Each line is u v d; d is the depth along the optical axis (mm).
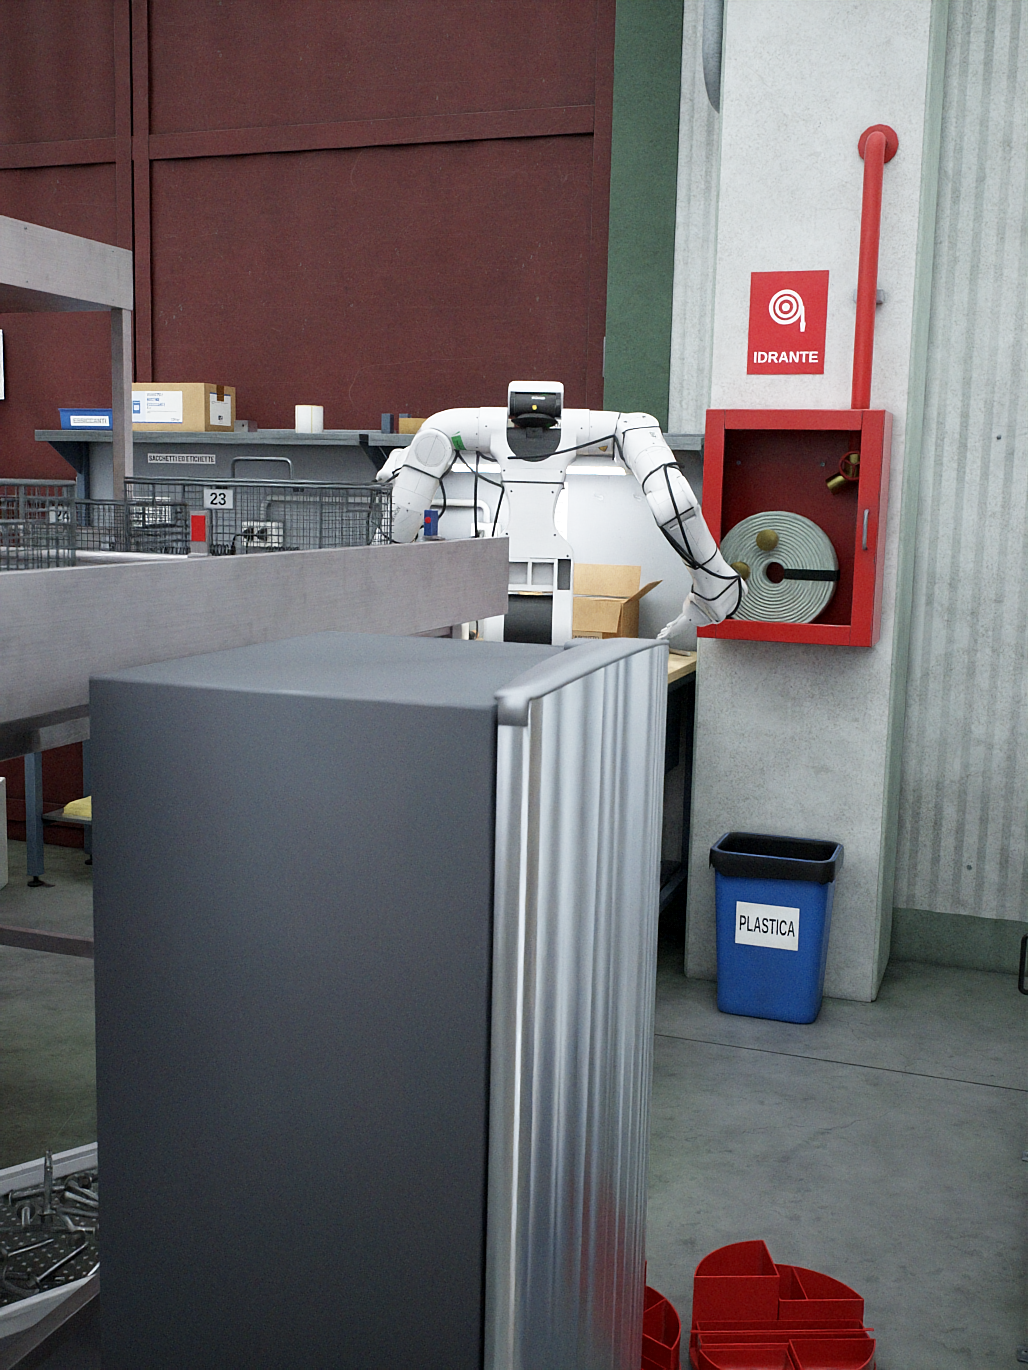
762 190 3716
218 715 1388
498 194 4458
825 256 3683
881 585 3698
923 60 3548
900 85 3573
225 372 4861
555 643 3224
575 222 4395
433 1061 1357
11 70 4989
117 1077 1481
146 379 4943
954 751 4116
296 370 4773
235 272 4804
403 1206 1387
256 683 1404
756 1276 2255
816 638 3597
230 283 4816
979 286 3940
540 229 4427
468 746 1305
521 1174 1348
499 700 1288
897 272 3629
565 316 4440
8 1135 2986
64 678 1510
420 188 4541
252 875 1398
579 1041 1436
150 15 4784
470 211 4503
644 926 1655
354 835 1355
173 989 1445
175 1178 1473
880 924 3862
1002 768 4077
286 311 4759
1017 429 3953
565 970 1388
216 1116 1447
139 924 1449
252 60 4680
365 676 1473
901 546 3715
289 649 1694
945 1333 2359
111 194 4917
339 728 1346
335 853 1364
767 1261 2327
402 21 4502
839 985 3906
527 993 1324
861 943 3871
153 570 1649
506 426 3249
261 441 4427
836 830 3856
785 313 3732
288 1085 1414
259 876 1395
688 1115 3158
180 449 4810
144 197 4859
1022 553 3988
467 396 4582
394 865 1345
